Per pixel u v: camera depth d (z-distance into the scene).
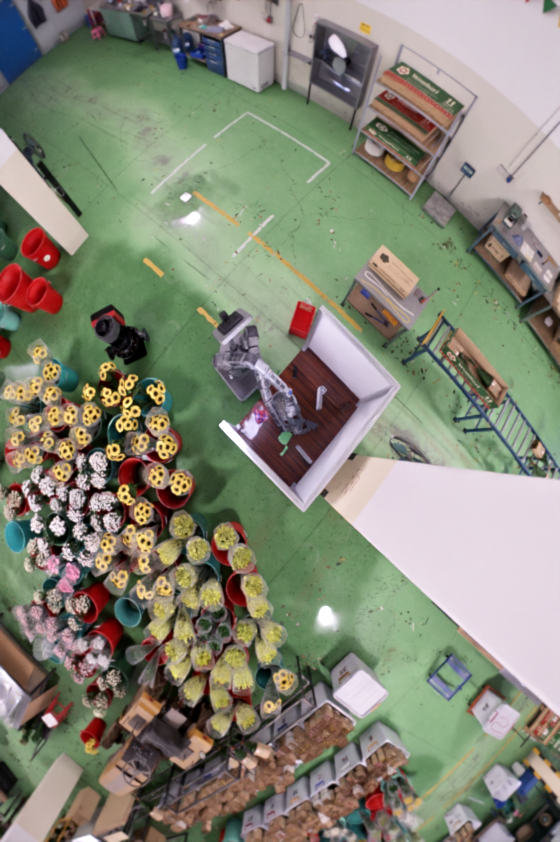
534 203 2.952
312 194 4.136
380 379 2.419
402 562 1.079
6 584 3.663
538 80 1.726
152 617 3.664
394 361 3.933
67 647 2.975
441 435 3.856
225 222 4.093
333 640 3.642
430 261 4.058
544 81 1.681
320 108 4.311
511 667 0.433
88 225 4.114
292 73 4.024
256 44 3.518
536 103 1.950
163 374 3.917
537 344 3.970
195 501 3.793
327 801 2.783
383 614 3.667
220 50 3.819
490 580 0.649
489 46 1.827
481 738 3.417
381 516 1.505
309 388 3.194
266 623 3.056
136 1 3.677
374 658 3.611
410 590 3.691
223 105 4.316
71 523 3.384
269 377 2.447
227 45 3.630
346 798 2.835
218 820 3.309
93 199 4.157
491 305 4.012
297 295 4.000
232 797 2.806
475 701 3.364
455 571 0.795
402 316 3.220
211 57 4.060
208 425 3.867
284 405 3.112
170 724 2.855
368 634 3.644
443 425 3.867
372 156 4.086
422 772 3.383
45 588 3.268
